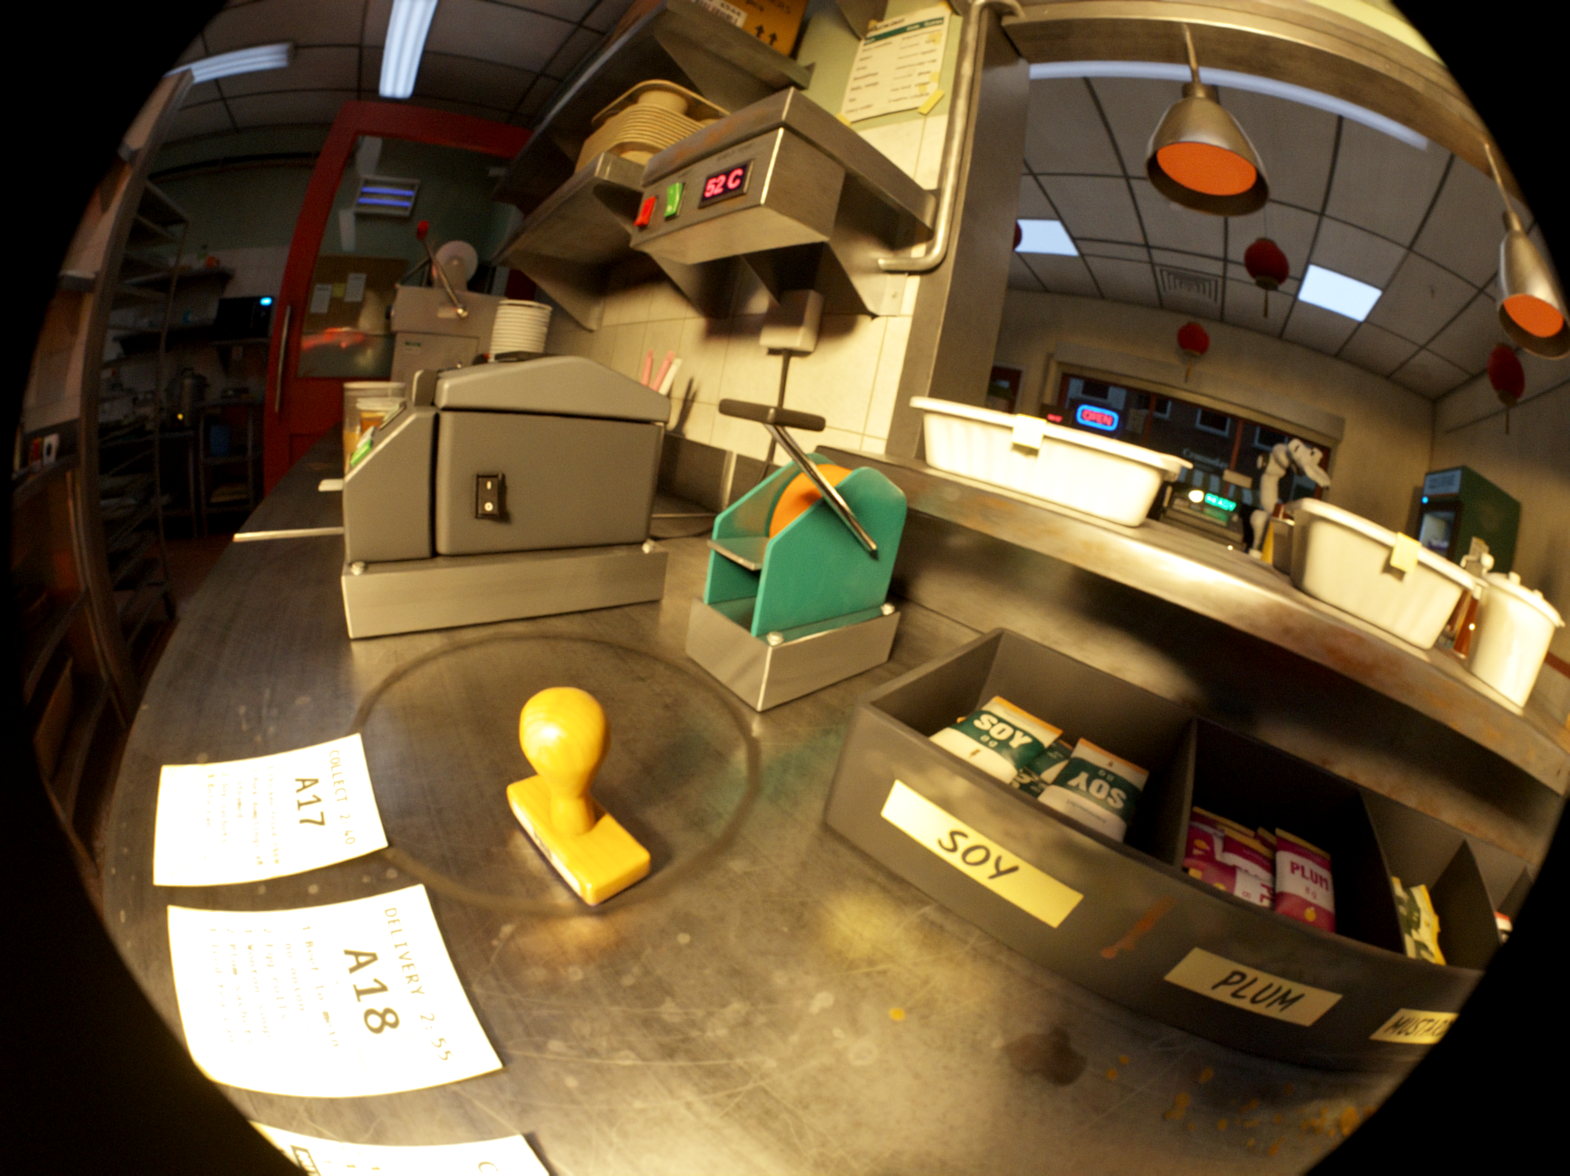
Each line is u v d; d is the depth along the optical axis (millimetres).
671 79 622
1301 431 2738
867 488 316
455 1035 66
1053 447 327
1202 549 322
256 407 1902
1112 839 124
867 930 153
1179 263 2591
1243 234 1798
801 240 406
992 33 396
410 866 118
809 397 649
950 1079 89
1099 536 271
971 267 518
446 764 177
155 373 1000
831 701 317
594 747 139
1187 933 96
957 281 506
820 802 223
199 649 137
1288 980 61
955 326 530
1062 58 414
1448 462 1418
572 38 1378
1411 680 121
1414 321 1155
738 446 753
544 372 297
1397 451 2027
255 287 1557
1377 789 190
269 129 938
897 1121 74
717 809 205
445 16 876
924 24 435
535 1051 75
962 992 125
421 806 148
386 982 70
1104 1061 84
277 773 116
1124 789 190
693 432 834
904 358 544
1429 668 112
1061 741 267
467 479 281
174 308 972
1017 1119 69
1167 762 227
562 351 1295
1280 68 182
